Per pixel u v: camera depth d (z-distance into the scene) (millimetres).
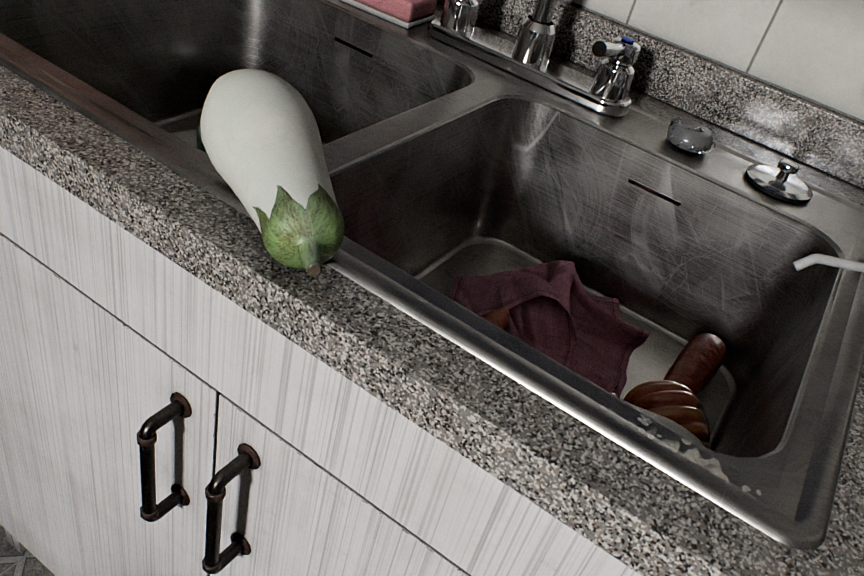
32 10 713
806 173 790
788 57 787
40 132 516
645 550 373
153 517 691
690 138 740
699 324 776
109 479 813
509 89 780
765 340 725
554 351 681
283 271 456
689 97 847
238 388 590
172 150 530
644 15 849
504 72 817
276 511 641
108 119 543
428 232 756
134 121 552
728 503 384
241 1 918
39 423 855
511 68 812
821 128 787
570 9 879
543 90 800
